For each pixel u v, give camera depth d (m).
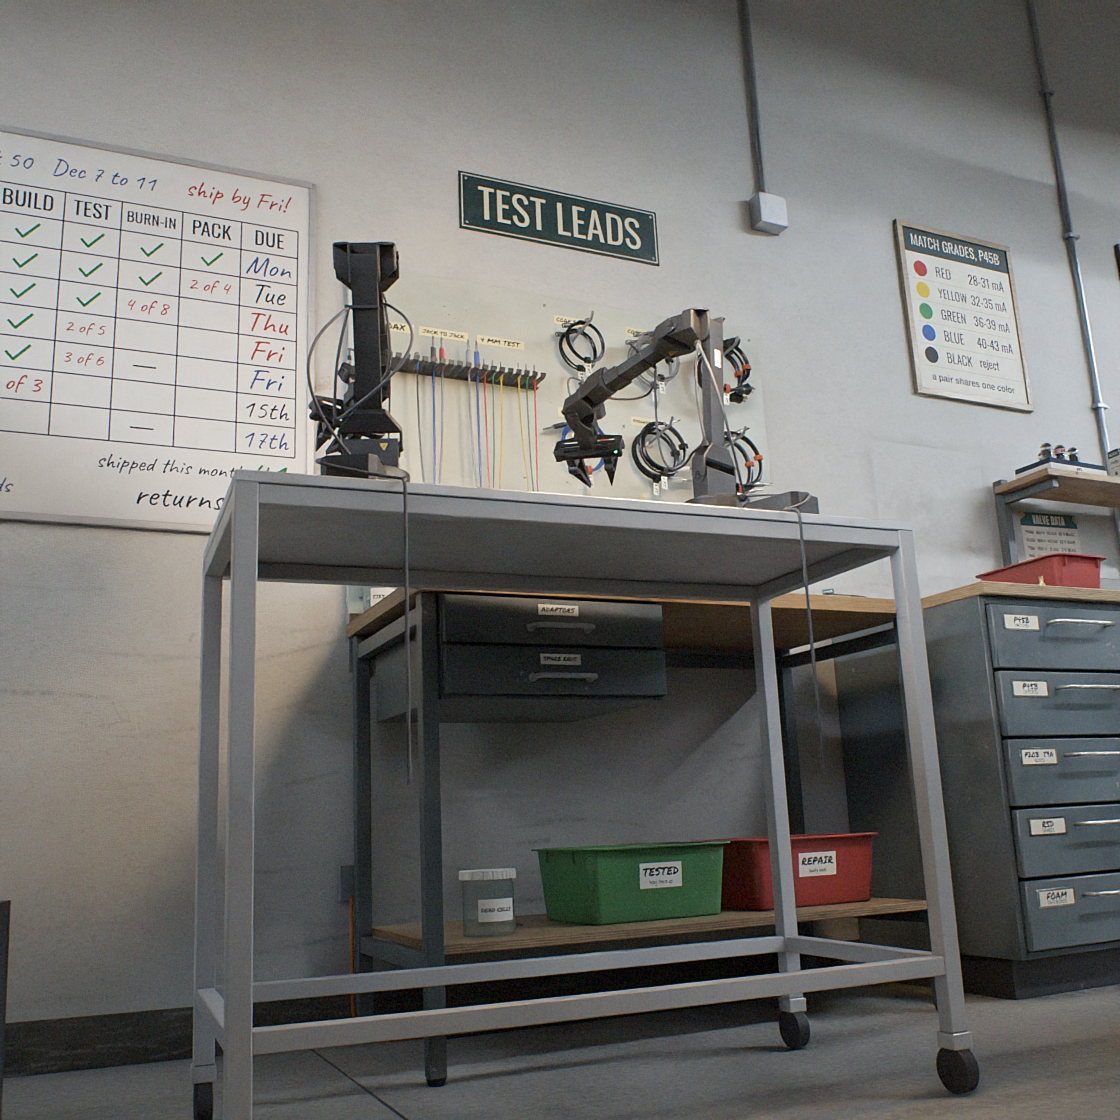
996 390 3.594
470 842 2.544
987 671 2.570
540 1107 1.717
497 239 2.928
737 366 3.088
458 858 2.524
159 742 2.309
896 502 3.319
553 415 2.854
